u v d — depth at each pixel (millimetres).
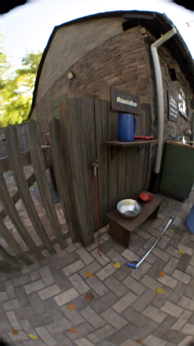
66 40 1605
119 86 1309
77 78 1901
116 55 1073
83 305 505
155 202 1183
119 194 1215
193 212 1051
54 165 692
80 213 858
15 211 591
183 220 1238
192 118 2963
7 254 584
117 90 763
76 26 1116
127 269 798
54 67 2487
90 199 964
